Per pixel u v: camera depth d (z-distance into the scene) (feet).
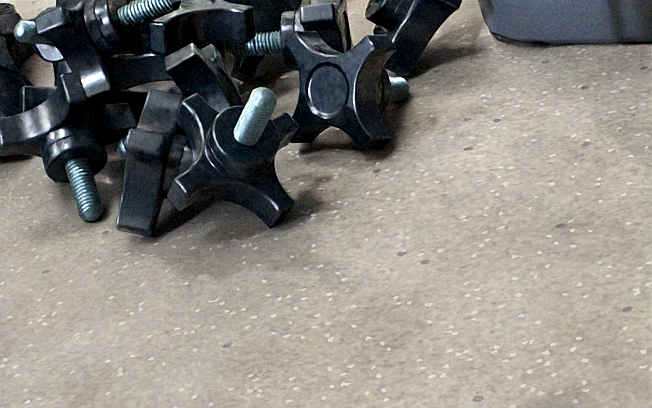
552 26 2.189
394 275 1.796
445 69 2.235
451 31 2.343
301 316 1.768
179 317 1.828
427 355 1.646
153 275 1.926
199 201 1.945
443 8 2.191
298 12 2.224
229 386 1.683
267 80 2.348
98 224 2.077
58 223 2.107
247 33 2.186
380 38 2.030
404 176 1.992
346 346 1.695
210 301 1.842
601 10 2.143
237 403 1.652
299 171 2.071
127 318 1.853
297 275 1.846
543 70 2.158
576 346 1.597
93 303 1.902
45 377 1.785
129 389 1.723
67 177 2.133
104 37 2.128
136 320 1.845
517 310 1.677
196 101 1.961
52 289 1.956
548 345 1.610
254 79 2.363
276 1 2.341
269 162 1.919
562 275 1.714
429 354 1.646
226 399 1.663
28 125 2.113
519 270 1.743
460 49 2.281
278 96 2.290
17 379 1.795
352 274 1.819
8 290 1.981
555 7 2.170
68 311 1.900
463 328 1.672
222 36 2.197
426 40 2.227
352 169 2.041
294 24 2.209
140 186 1.986
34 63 2.636
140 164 1.967
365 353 1.676
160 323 1.826
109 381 1.746
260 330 1.763
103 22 2.121
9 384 1.790
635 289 1.659
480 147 2.010
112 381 1.745
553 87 2.107
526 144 1.988
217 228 1.991
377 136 2.030
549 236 1.789
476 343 1.643
